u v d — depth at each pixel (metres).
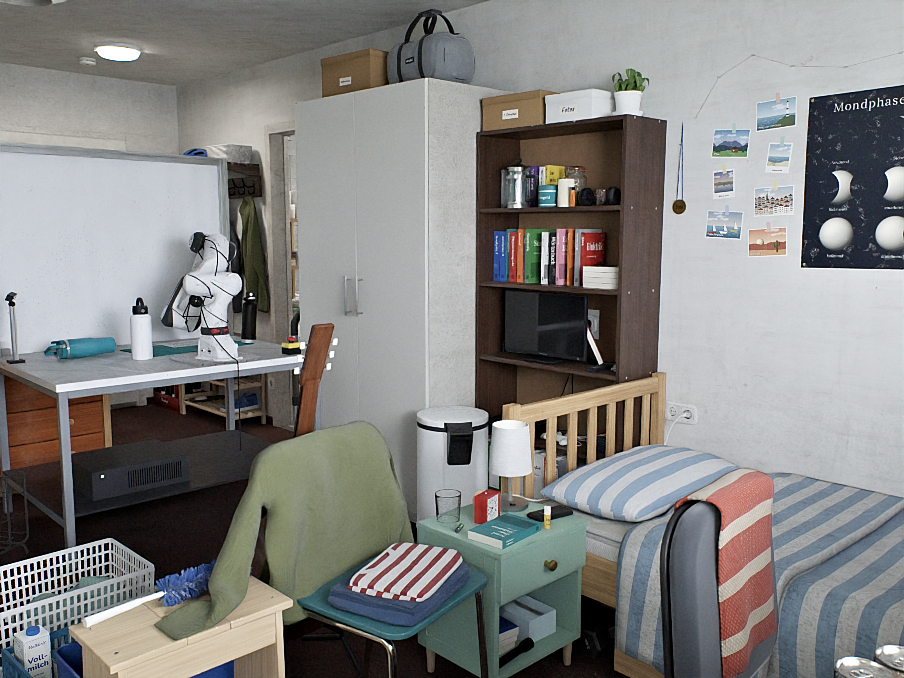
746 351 3.123
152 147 6.214
